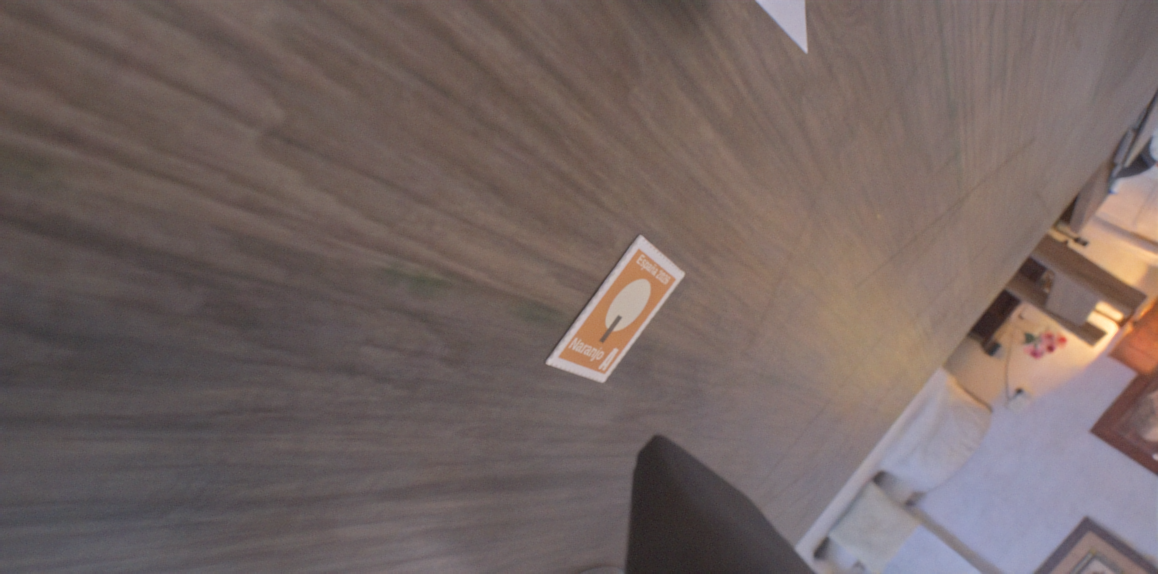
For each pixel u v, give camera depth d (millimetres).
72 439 79
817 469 480
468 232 104
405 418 120
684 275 163
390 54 78
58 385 74
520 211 109
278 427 100
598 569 249
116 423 82
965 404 3527
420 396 119
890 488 3762
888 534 3652
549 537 201
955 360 4048
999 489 3827
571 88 101
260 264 83
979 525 3854
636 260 142
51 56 57
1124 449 3523
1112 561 3491
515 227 111
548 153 106
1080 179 556
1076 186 564
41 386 73
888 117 194
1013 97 273
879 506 3651
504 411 142
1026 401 3813
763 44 130
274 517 111
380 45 77
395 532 140
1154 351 3330
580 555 230
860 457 612
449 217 99
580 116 106
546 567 213
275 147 75
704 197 148
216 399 90
